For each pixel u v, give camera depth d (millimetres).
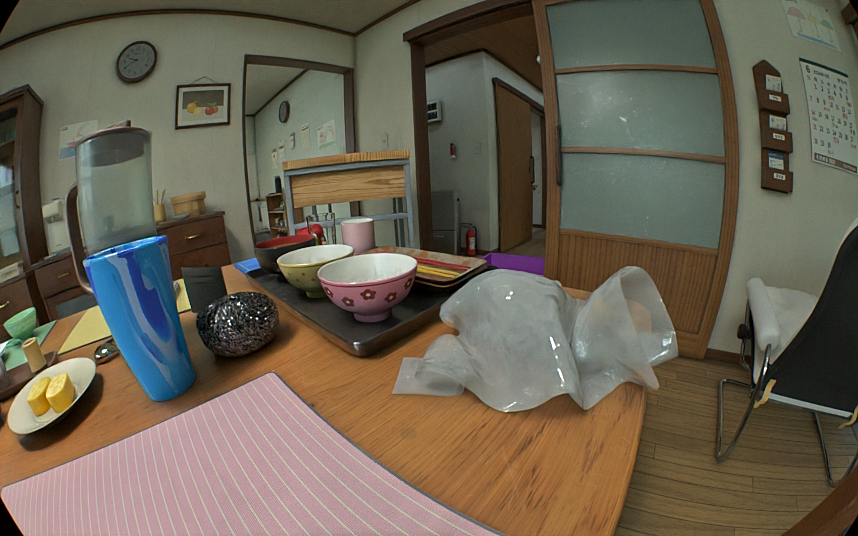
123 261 134
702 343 1054
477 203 3181
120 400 151
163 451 119
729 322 968
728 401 752
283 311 369
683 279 1097
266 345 282
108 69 719
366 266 380
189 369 202
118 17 595
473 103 2862
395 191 1134
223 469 123
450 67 2891
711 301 1001
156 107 1097
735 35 563
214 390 200
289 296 407
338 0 1501
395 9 1740
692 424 731
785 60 408
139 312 150
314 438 163
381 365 253
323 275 327
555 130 1296
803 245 611
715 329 1028
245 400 191
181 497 92
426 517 111
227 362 244
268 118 3613
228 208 1671
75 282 667
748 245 849
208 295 341
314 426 174
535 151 4612
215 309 247
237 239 1759
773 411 565
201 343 274
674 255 1109
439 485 134
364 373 242
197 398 185
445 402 204
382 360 261
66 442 73
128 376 187
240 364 243
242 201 1744
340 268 361
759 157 710
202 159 1452
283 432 165
